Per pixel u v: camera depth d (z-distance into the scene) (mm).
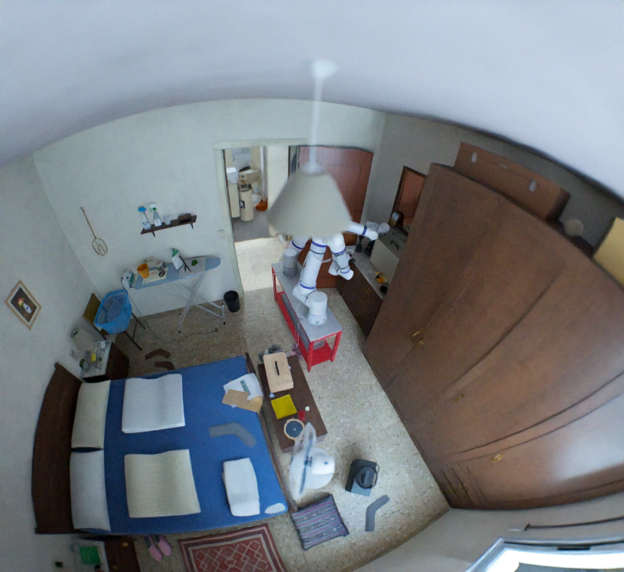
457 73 270
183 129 1446
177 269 2113
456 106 590
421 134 1701
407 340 1722
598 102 91
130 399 1287
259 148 5270
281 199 635
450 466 1307
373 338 2254
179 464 1083
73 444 845
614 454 282
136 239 1880
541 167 873
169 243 2104
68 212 1283
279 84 782
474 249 1013
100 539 493
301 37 239
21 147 359
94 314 1754
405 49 234
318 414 1660
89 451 915
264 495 1088
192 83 551
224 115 1521
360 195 2431
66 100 218
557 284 621
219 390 1622
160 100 792
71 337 1296
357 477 1392
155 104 899
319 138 2014
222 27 174
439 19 119
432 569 602
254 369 2230
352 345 2709
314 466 874
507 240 825
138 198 1638
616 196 429
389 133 2081
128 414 1193
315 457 911
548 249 641
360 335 2833
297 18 169
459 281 1146
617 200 473
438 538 915
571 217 786
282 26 194
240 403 1568
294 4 133
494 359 971
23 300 787
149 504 793
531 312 753
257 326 2771
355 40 236
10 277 664
